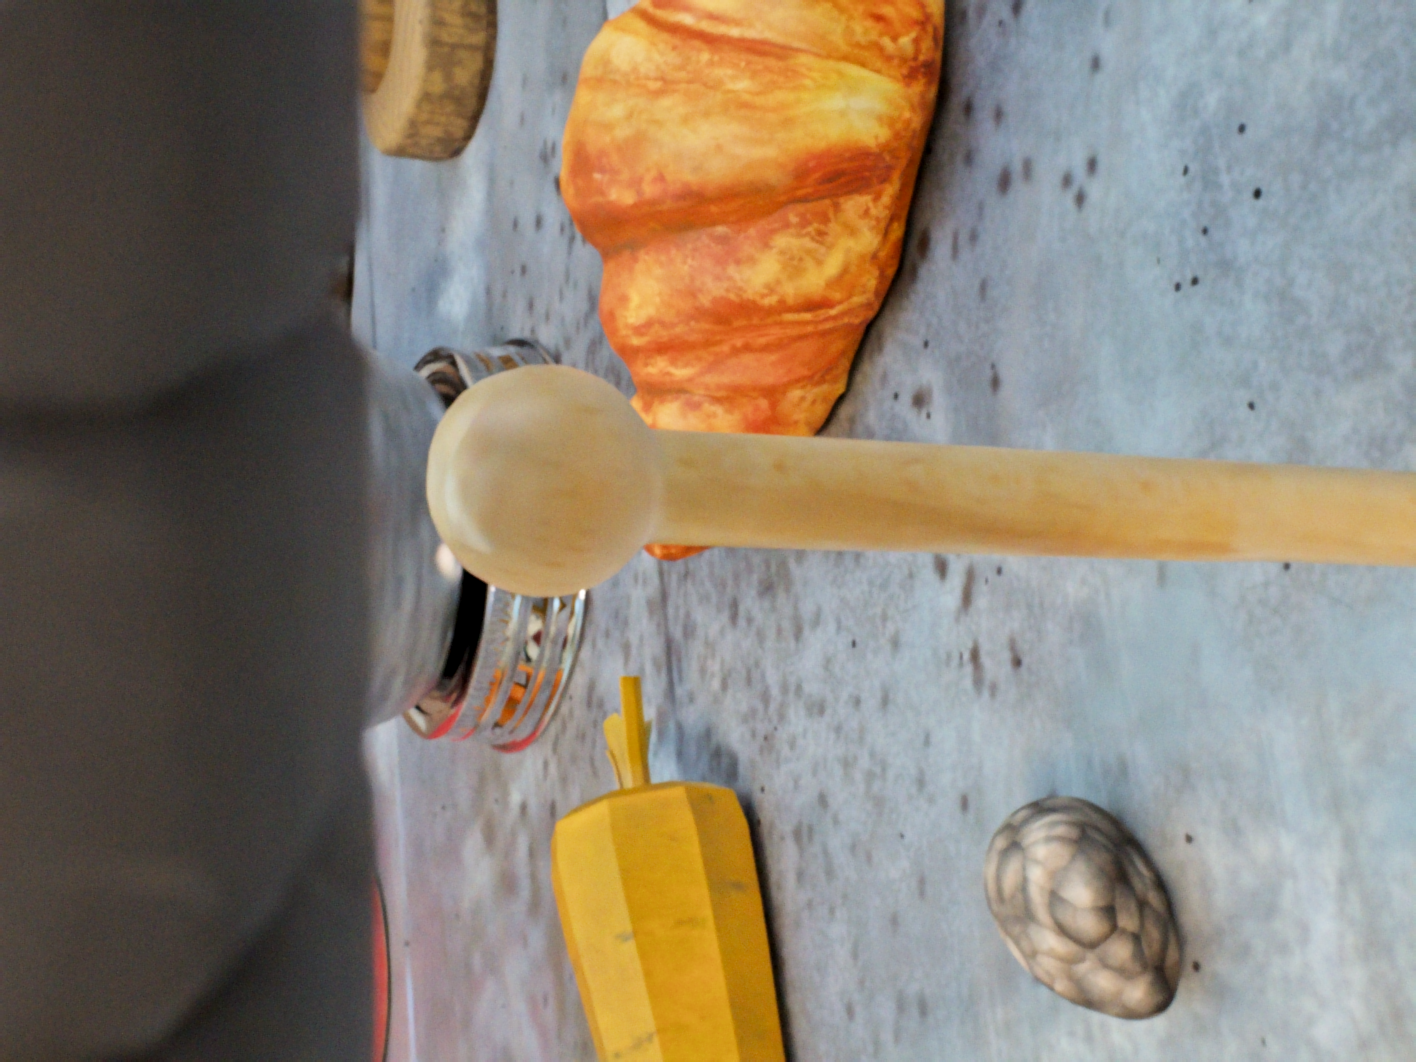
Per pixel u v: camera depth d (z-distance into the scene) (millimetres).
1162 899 200
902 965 254
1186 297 206
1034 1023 226
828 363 258
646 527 94
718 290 249
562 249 379
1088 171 222
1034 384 231
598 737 353
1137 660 211
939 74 248
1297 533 118
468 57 418
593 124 253
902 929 254
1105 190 219
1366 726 180
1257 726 194
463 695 367
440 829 438
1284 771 190
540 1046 375
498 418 91
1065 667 223
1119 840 202
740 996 272
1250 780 194
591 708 357
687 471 96
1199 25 205
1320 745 185
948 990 243
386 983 466
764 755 292
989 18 243
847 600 270
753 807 295
